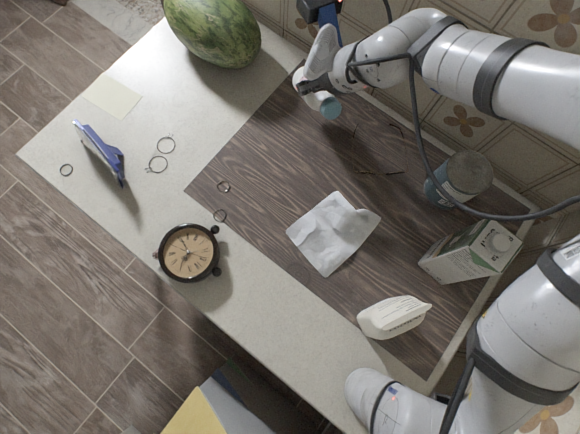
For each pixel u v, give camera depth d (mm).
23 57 1825
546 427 520
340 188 866
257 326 777
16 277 1526
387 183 872
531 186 862
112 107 913
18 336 1462
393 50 430
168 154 882
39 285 1519
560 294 314
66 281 1526
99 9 1916
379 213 851
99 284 1526
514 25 603
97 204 844
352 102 932
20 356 1442
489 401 372
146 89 931
